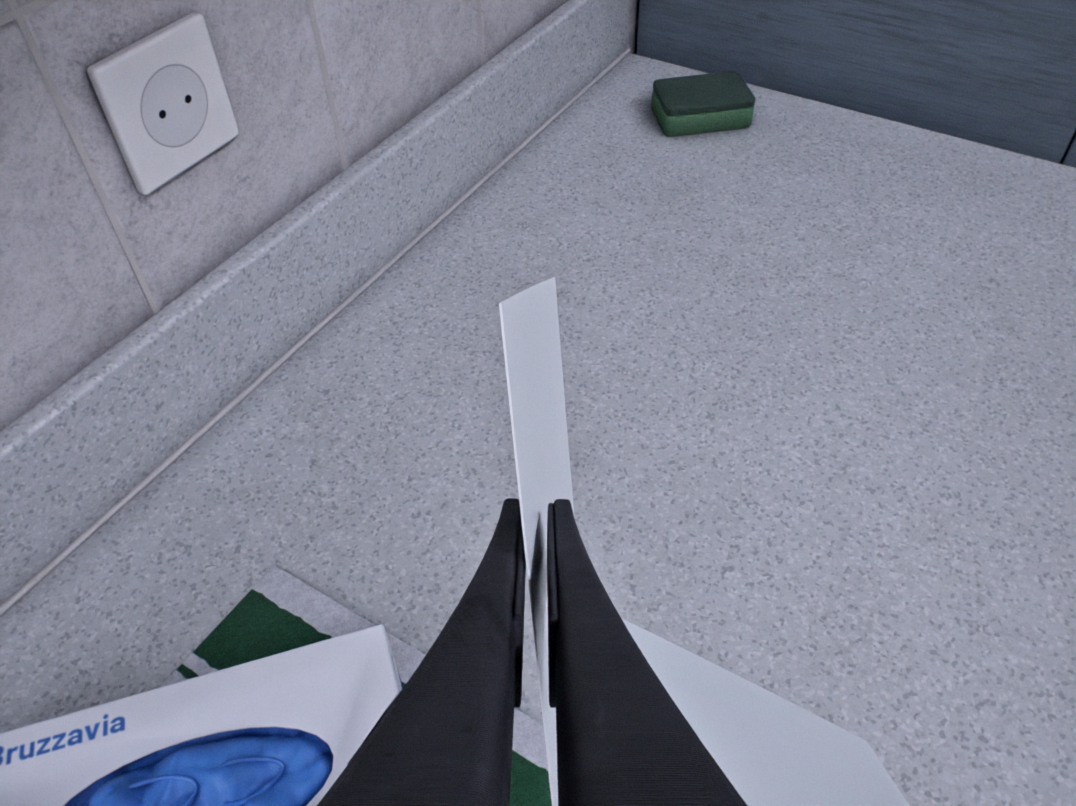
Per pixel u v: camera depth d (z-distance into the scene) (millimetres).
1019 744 488
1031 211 814
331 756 432
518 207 837
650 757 97
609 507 602
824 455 628
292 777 418
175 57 533
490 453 636
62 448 552
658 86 921
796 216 817
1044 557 567
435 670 114
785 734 267
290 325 698
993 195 832
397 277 771
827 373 682
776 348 701
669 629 539
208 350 630
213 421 658
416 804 89
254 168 635
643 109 952
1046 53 865
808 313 728
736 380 679
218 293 618
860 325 717
